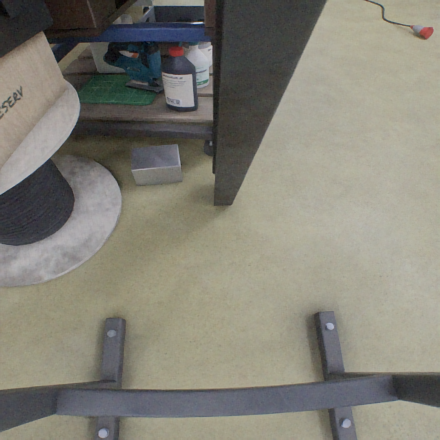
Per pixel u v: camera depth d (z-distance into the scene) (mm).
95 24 583
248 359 667
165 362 662
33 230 775
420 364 644
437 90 1378
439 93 1361
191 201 936
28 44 489
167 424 579
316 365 654
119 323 678
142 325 714
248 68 211
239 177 566
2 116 473
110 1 623
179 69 822
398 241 851
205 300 754
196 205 927
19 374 630
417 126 1183
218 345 687
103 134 981
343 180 990
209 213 910
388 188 972
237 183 619
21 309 727
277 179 989
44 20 473
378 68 1486
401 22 1981
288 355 671
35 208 727
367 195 953
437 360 647
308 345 684
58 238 839
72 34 604
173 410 350
